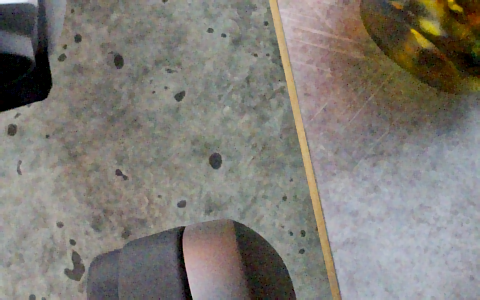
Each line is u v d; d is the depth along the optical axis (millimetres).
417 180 379
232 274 547
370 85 394
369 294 365
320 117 390
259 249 595
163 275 540
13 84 210
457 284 365
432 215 374
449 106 389
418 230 372
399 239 372
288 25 405
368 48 399
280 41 428
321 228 394
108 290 553
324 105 392
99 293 554
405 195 377
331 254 371
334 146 386
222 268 547
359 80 395
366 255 370
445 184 378
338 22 404
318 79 396
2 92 208
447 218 373
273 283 597
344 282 367
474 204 375
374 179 380
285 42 403
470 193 376
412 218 374
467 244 370
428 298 363
